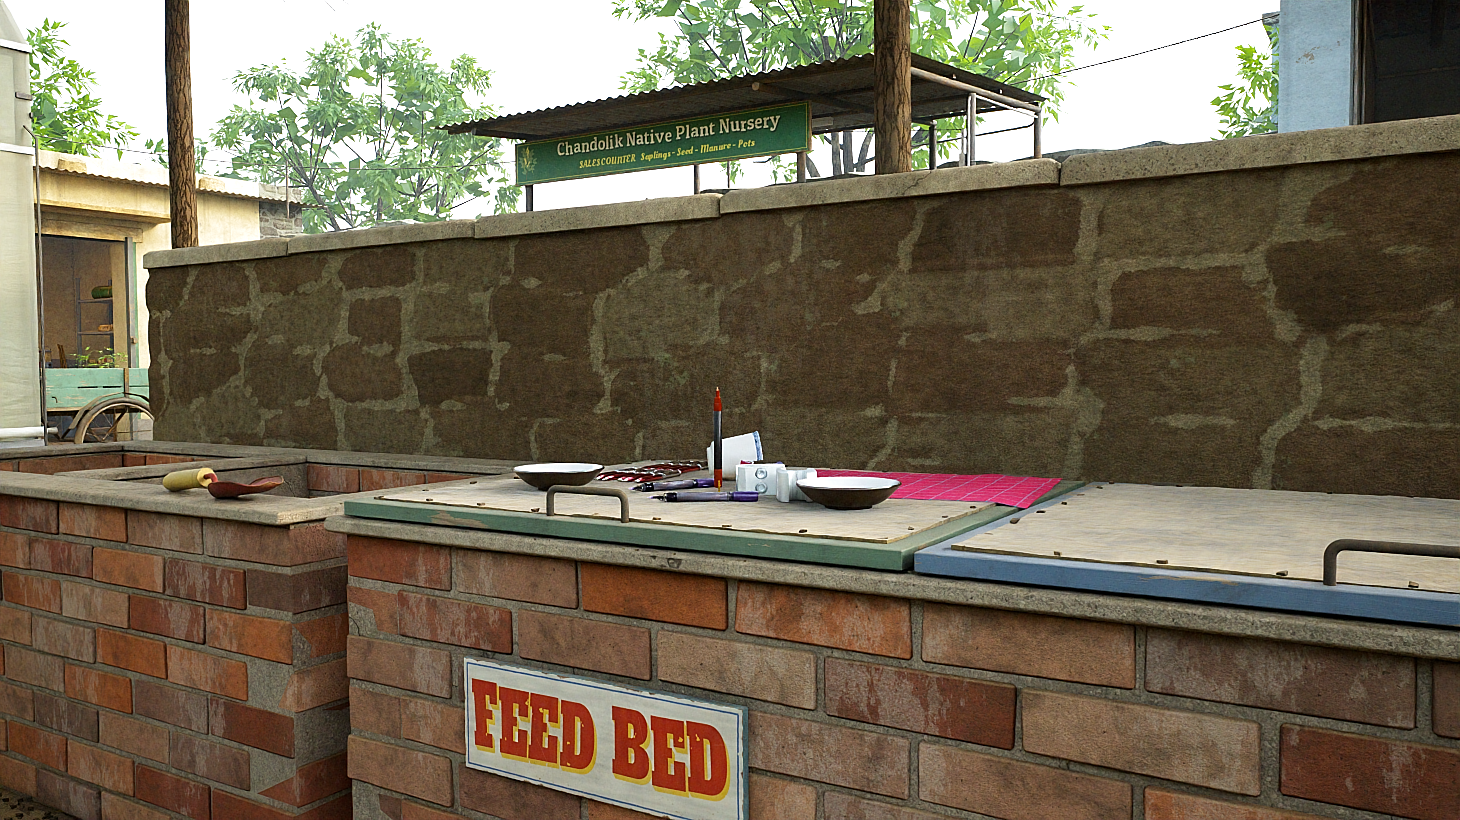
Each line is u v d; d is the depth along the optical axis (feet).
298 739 5.572
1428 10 19.302
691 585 4.211
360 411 9.627
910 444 6.907
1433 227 5.388
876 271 6.988
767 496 5.117
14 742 7.047
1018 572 3.482
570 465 5.695
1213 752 3.231
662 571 4.287
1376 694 3.017
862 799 3.868
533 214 8.407
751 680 4.076
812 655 3.945
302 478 8.862
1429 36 20.691
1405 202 5.450
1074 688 3.472
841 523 4.222
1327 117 13.029
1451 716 2.922
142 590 6.232
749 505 4.816
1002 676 3.594
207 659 5.893
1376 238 5.522
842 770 3.894
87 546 6.497
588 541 4.449
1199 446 5.996
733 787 4.091
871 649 3.816
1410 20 19.935
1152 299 6.085
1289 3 13.195
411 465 8.257
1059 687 3.497
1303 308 5.706
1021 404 6.535
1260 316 5.822
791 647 4.009
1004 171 6.449
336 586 5.738
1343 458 5.638
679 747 4.215
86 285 44.235
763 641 4.071
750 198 7.367
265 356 10.264
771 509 4.697
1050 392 6.425
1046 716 3.491
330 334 9.773
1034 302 6.450
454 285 8.963
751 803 4.107
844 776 3.890
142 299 34.748
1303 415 5.749
